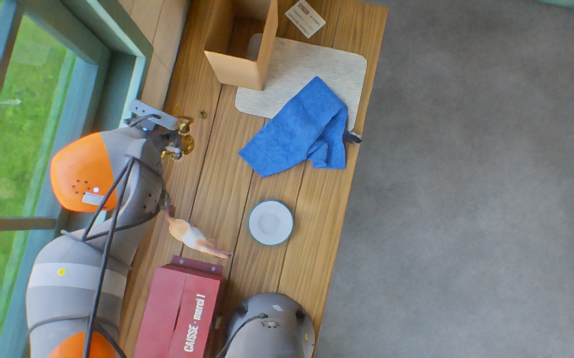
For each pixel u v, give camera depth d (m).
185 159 1.375
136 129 0.915
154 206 0.812
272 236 1.342
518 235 2.243
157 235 1.355
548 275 2.226
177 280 1.221
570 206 2.255
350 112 1.384
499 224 2.248
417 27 2.335
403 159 2.276
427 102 2.301
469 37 2.330
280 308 1.256
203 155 1.376
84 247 0.715
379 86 2.308
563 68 2.316
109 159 0.776
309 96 1.384
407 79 2.311
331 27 1.410
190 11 1.415
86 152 0.771
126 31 0.989
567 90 2.306
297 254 1.350
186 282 1.220
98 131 1.118
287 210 1.347
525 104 2.300
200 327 1.210
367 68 1.399
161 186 0.838
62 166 0.762
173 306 1.215
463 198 2.259
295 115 1.367
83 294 0.690
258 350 0.916
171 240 1.354
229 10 1.320
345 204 1.363
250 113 1.384
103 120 1.120
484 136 2.286
